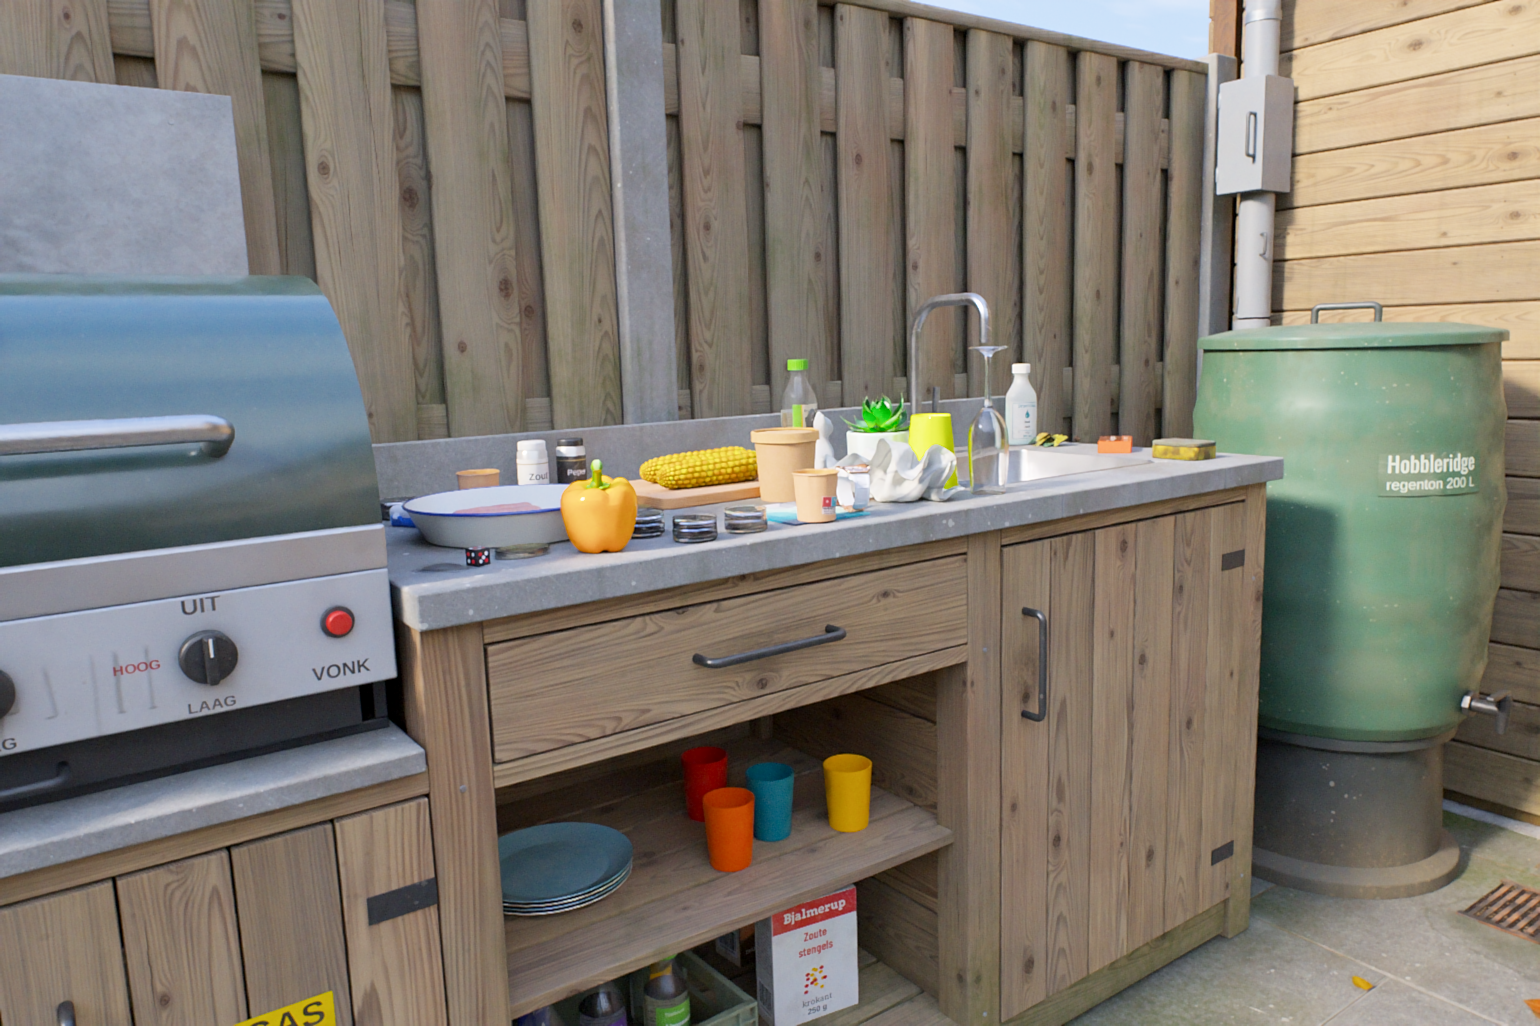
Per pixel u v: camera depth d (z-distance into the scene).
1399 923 2.116
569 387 1.868
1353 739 2.175
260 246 1.564
